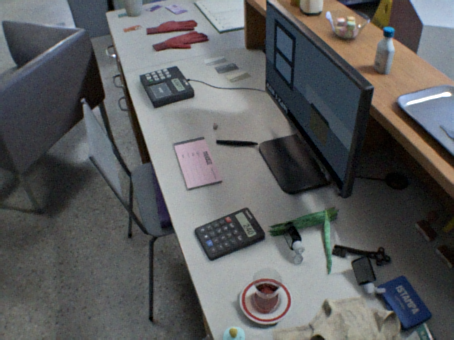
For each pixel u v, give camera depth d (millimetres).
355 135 808
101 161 1205
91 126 1276
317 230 994
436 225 982
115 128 2591
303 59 947
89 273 1813
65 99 1999
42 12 4260
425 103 928
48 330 1609
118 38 1836
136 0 1944
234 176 1143
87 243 1938
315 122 973
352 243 960
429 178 1055
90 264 1849
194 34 1777
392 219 1005
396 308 810
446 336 773
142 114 1378
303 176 1110
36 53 2082
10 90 1680
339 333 763
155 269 1820
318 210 1040
